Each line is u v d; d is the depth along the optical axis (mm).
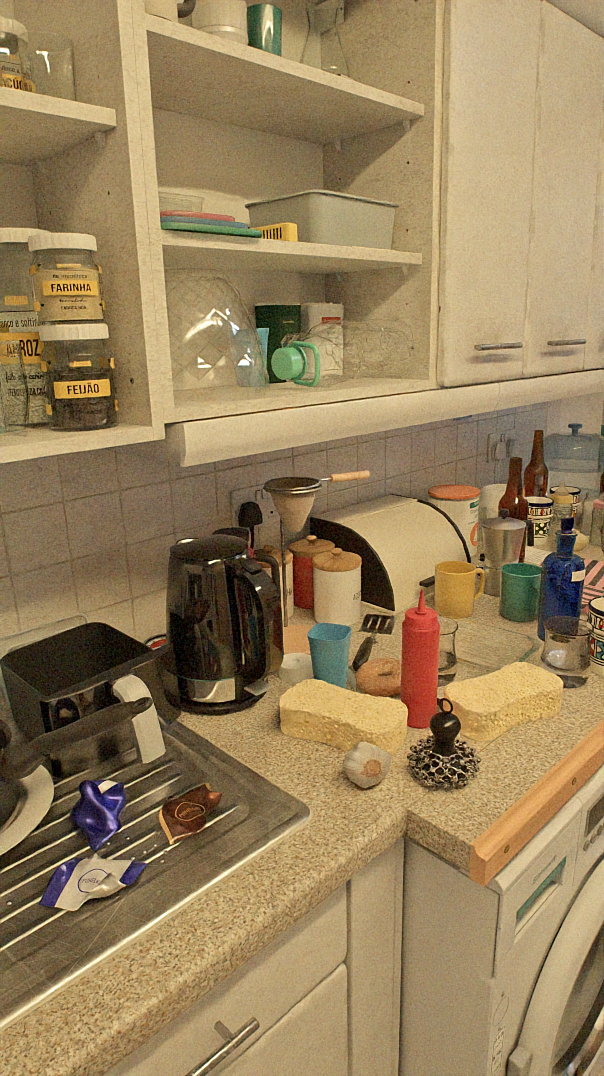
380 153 1237
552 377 1571
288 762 919
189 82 968
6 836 768
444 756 866
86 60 810
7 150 872
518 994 898
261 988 723
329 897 780
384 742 909
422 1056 959
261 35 1106
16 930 667
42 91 897
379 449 1650
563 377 1608
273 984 737
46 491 1089
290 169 1284
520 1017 923
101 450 1143
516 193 1323
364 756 846
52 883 709
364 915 841
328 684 1029
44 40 867
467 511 1671
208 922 669
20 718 993
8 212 954
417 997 937
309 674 1136
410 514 1548
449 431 1842
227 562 988
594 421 2740
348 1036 886
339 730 937
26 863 756
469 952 844
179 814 822
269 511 1423
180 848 774
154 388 872
